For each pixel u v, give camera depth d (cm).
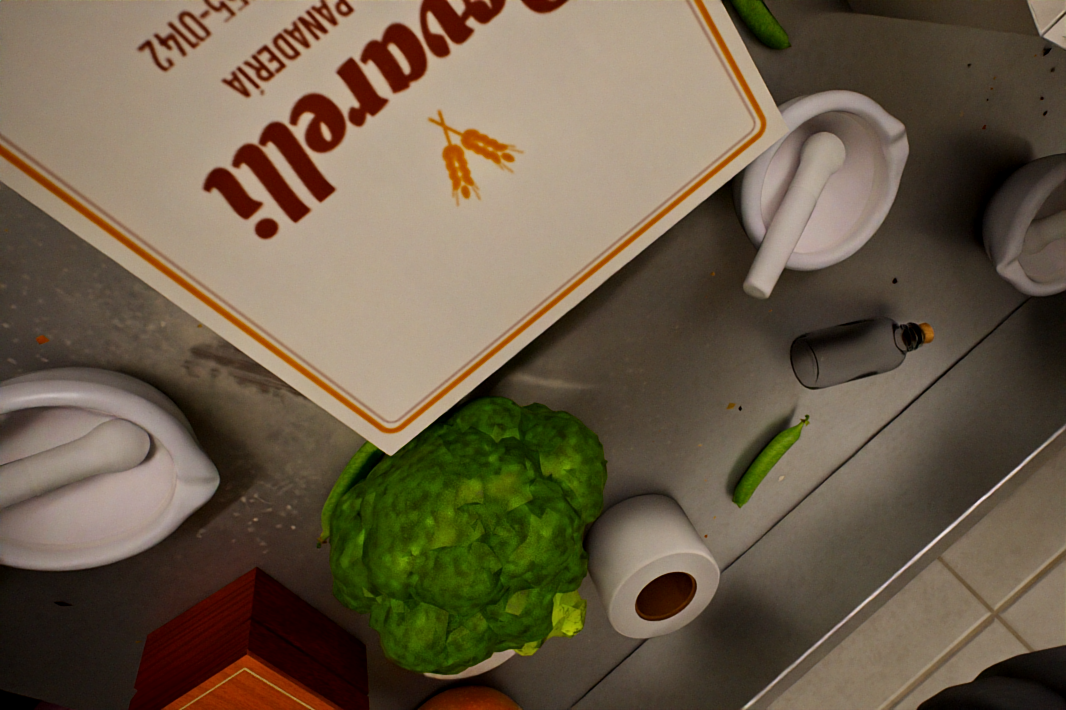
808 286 47.7
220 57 21.1
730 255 44.2
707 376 48.0
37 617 38.5
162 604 40.9
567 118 25.7
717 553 56.8
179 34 20.5
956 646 46.7
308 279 24.9
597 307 42.5
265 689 38.2
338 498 40.4
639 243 29.1
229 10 20.7
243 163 22.6
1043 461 49.6
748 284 36.2
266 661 37.8
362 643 47.5
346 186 24.0
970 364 55.9
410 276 26.2
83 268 31.9
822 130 40.2
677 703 53.3
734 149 28.7
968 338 56.1
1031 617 45.2
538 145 25.7
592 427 46.4
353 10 21.8
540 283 28.3
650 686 55.5
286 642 40.3
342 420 27.8
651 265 42.5
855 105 36.7
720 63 26.8
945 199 48.6
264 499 40.3
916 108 44.3
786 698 51.2
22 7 19.1
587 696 58.4
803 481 56.6
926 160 46.5
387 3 22.0
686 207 29.1
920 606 49.6
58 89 20.1
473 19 23.1
